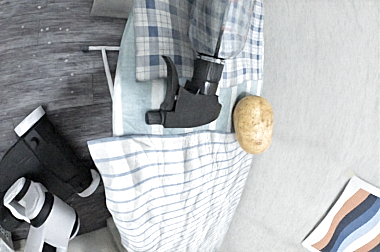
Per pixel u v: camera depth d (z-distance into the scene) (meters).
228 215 0.447
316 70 0.277
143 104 0.161
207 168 0.275
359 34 0.166
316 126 0.301
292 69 0.326
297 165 0.351
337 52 0.224
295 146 0.352
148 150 0.180
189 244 0.349
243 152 0.355
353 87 0.212
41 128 0.530
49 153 0.577
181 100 0.154
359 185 0.204
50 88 0.639
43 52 0.549
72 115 0.768
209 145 0.256
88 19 0.649
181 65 0.174
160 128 0.185
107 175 0.163
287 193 0.378
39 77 0.577
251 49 0.259
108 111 0.916
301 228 0.335
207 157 0.264
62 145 0.657
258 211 0.466
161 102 0.175
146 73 0.150
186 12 0.155
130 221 0.190
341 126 0.249
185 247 0.341
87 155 0.891
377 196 0.157
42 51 0.543
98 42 0.740
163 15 0.140
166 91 0.161
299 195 0.347
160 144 0.190
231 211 0.446
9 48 0.395
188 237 0.327
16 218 0.361
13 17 0.340
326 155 0.284
